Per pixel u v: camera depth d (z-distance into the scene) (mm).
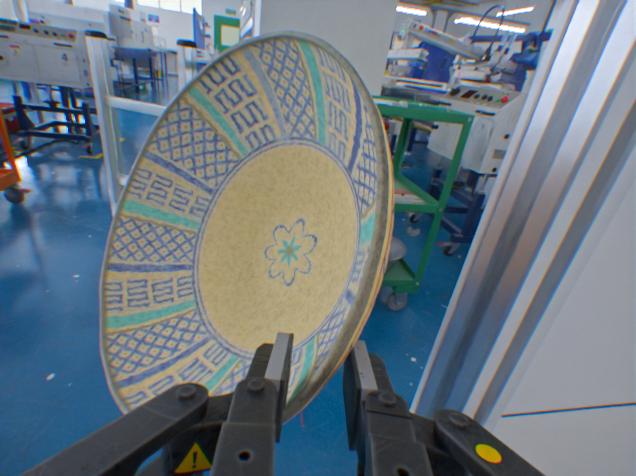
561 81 131
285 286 223
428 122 2934
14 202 2090
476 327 182
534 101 142
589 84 121
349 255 178
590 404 265
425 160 4793
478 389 177
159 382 192
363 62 1606
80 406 1014
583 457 229
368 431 87
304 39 156
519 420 248
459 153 1255
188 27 12619
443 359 198
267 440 74
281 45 175
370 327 1485
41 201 2172
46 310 1340
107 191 2442
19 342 1192
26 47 2696
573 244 144
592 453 232
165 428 82
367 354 129
